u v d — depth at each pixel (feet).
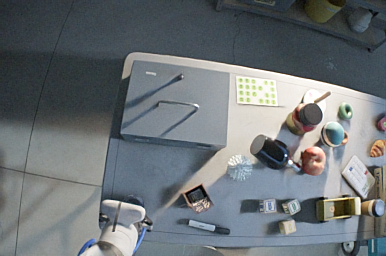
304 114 2.607
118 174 2.549
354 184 2.835
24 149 4.676
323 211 2.537
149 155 2.645
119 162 2.582
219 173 2.700
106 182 2.510
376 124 3.186
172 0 6.108
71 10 5.664
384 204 2.508
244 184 2.706
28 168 4.594
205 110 2.535
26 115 4.859
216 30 6.033
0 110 4.781
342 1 5.699
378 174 2.891
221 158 2.744
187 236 2.485
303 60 6.194
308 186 2.800
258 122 2.912
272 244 2.574
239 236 2.553
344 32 6.333
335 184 2.855
